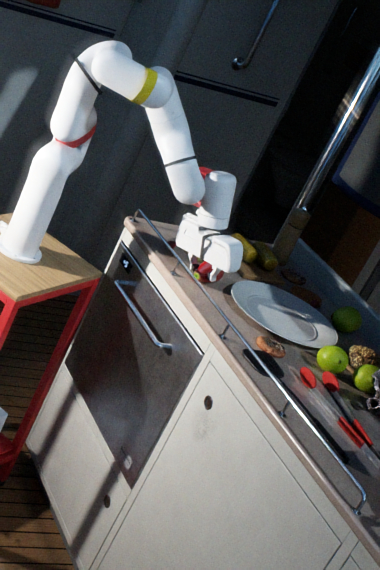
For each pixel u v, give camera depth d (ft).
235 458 6.813
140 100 7.263
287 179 17.859
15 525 9.021
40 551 8.832
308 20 12.460
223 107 12.773
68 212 13.765
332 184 16.745
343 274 16.131
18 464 9.828
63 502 8.853
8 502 9.269
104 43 7.627
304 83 20.173
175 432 7.502
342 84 19.136
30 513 9.239
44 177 7.833
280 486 6.361
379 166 8.507
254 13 12.189
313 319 8.010
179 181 7.471
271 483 6.442
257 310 7.813
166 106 7.454
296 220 8.772
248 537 6.551
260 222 18.061
